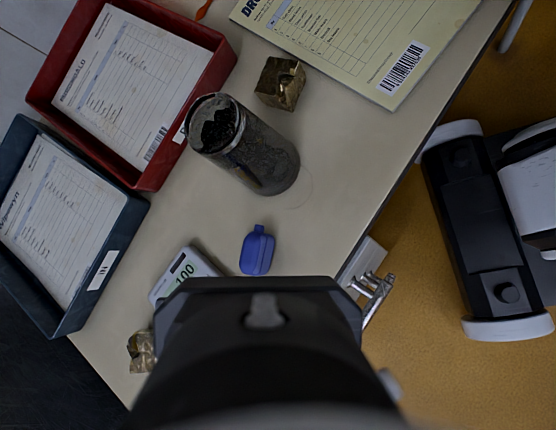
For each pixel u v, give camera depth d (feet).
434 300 3.287
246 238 1.239
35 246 1.855
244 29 1.574
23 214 1.933
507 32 3.099
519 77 3.285
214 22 1.648
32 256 1.853
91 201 1.742
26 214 1.923
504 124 3.276
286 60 1.321
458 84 1.193
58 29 2.030
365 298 3.529
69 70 1.923
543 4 3.297
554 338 2.905
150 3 1.601
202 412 0.198
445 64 1.216
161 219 1.599
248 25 1.541
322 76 1.391
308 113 1.391
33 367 1.903
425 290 3.329
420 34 1.242
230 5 1.626
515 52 3.329
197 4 1.707
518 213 1.524
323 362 0.258
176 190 1.590
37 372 1.888
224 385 0.221
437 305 3.272
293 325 0.315
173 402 0.221
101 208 1.708
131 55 1.750
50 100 1.970
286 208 1.368
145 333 1.389
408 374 3.281
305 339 0.291
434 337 3.243
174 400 0.223
